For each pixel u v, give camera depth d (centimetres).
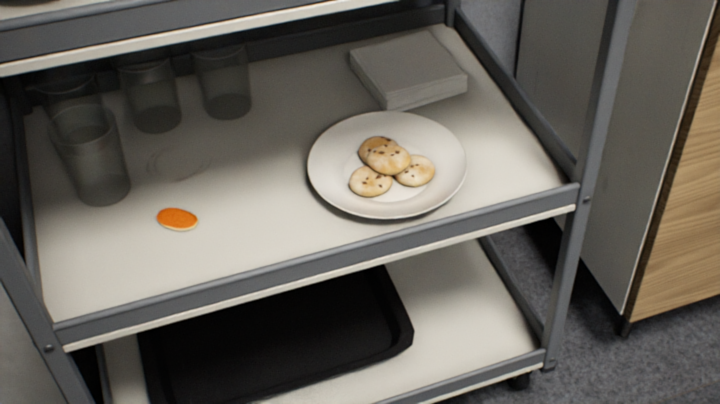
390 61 112.4
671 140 101.8
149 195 98.0
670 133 101.6
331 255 88.6
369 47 114.3
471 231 94.8
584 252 132.5
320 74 114.7
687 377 136.1
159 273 90.0
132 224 94.8
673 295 124.3
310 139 105.4
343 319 126.5
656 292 121.7
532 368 122.2
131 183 99.3
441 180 99.0
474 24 130.4
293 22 118.2
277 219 95.8
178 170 101.1
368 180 98.1
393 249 91.9
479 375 117.9
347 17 120.9
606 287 128.5
